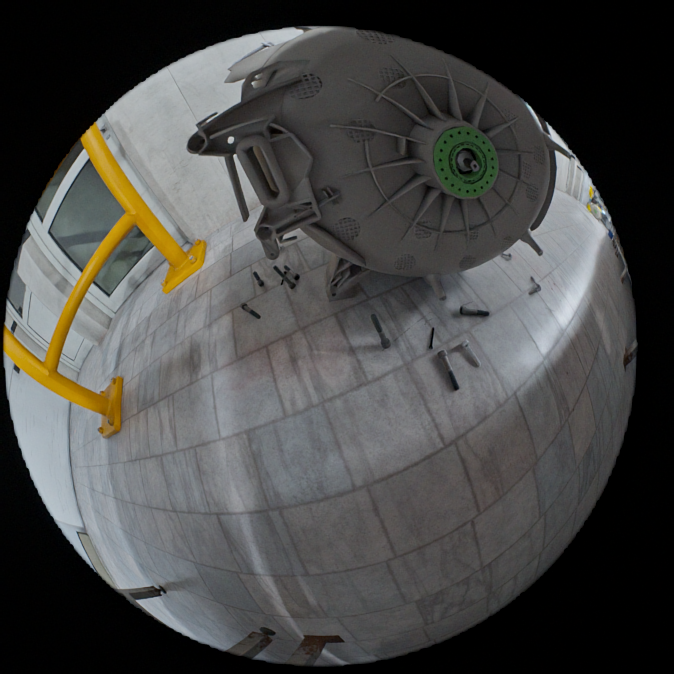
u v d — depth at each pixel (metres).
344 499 0.240
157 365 0.478
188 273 0.634
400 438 0.262
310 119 0.099
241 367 0.388
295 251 0.513
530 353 0.238
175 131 0.283
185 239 0.854
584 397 0.129
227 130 0.091
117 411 0.434
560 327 0.220
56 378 0.201
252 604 0.131
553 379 0.196
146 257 0.796
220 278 0.560
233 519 0.250
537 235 0.338
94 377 0.688
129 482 0.320
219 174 0.570
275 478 0.277
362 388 0.311
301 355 0.365
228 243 0.668
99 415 0.509
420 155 0.127
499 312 0.293
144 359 0.518
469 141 0.082
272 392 0.347
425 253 0.255
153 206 0.594
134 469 0.338
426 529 0.182
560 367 0.194
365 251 0.259
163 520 0.255
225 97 0.242
